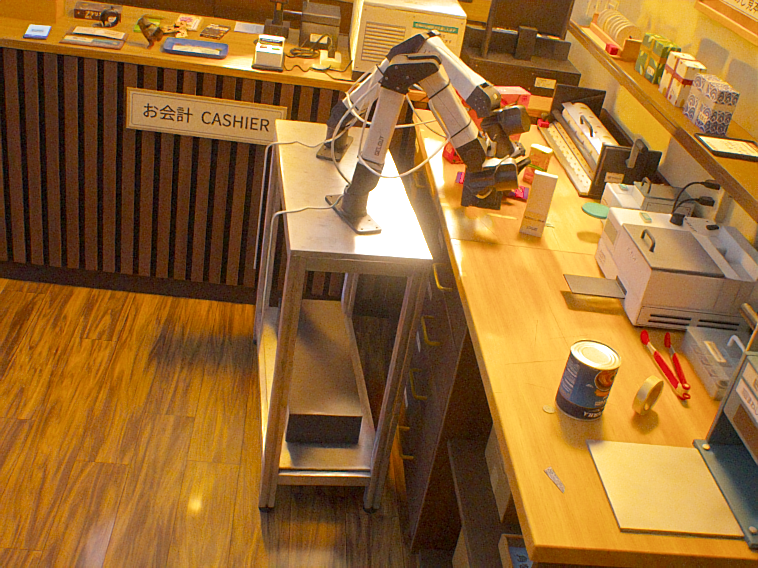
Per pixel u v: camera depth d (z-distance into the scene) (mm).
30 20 2904
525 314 1788
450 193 2281
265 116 2861
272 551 2231
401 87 1927
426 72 1902
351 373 2535
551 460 1392
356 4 3014
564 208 2312
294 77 2803
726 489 1374
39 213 3001
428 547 2193
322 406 2381
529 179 2426
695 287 1756
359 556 2260
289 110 2859
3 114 2835
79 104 2831
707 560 1258
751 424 1345
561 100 2816
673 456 1438
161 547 2186
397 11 2750
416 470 2247
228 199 3026
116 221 3048
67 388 2666
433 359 2188
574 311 1831
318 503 2405
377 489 2356
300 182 2269
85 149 2893
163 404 2671
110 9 2936
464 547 2068
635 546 1250
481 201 2128
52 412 2560
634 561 1251
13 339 2837
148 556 2155
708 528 1297
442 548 2197
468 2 4535
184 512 2300
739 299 1776
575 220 2253
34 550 2115
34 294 3083
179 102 2823
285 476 2289
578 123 2648
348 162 2439
